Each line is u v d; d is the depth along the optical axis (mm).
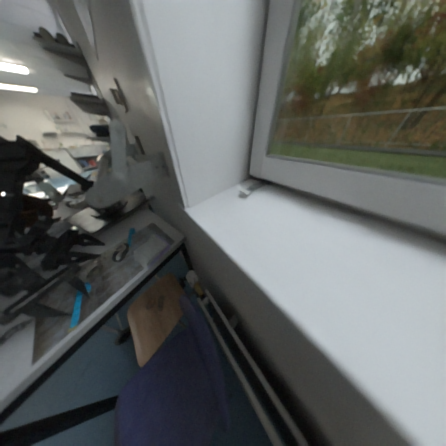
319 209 319
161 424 412
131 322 679
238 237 236
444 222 201
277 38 267
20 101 3553
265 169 428
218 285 450
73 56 919
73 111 4329
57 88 3365
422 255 199
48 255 321
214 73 238
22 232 335
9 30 1478
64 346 285
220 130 307
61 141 4386
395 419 85
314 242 224
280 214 300
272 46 279
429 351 112
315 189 332
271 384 440
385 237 234
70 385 735
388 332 123
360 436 150
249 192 364
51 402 687
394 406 89
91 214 660
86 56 812
